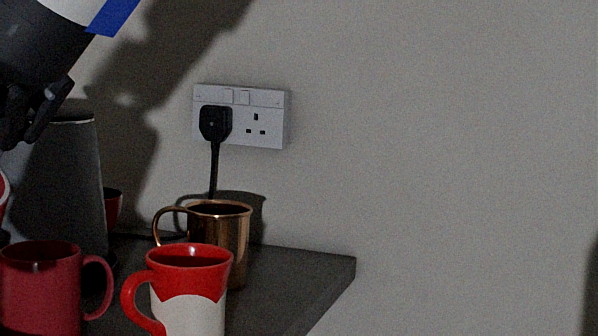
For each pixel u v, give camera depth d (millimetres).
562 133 1108
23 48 469
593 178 1104
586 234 1119
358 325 1244
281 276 1114
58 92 560
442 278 1192
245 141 1219
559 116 1105
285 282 1090
